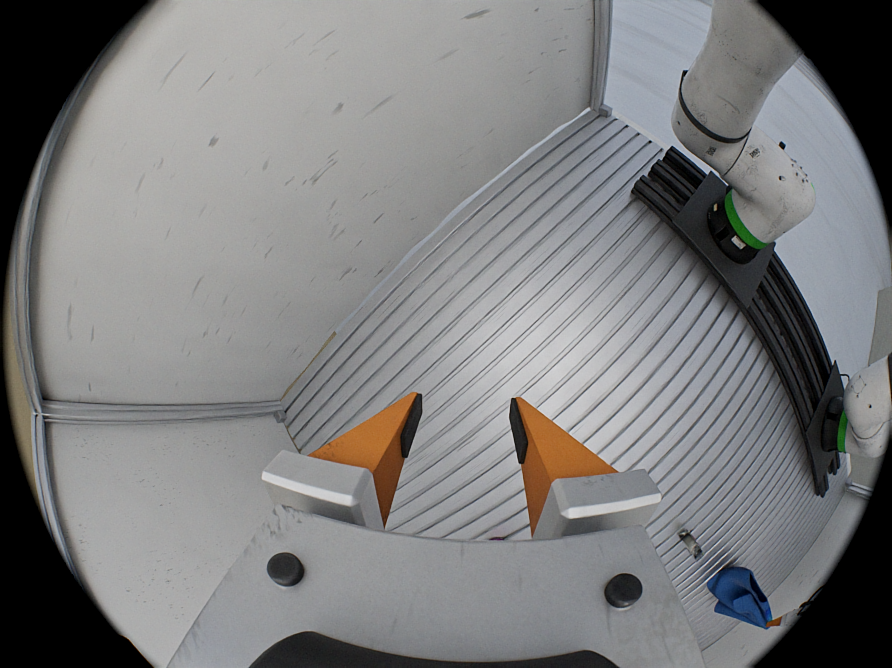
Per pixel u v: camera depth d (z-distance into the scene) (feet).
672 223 1.398
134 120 0.230
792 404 0.890
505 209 1.828
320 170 1.018
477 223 1.871
